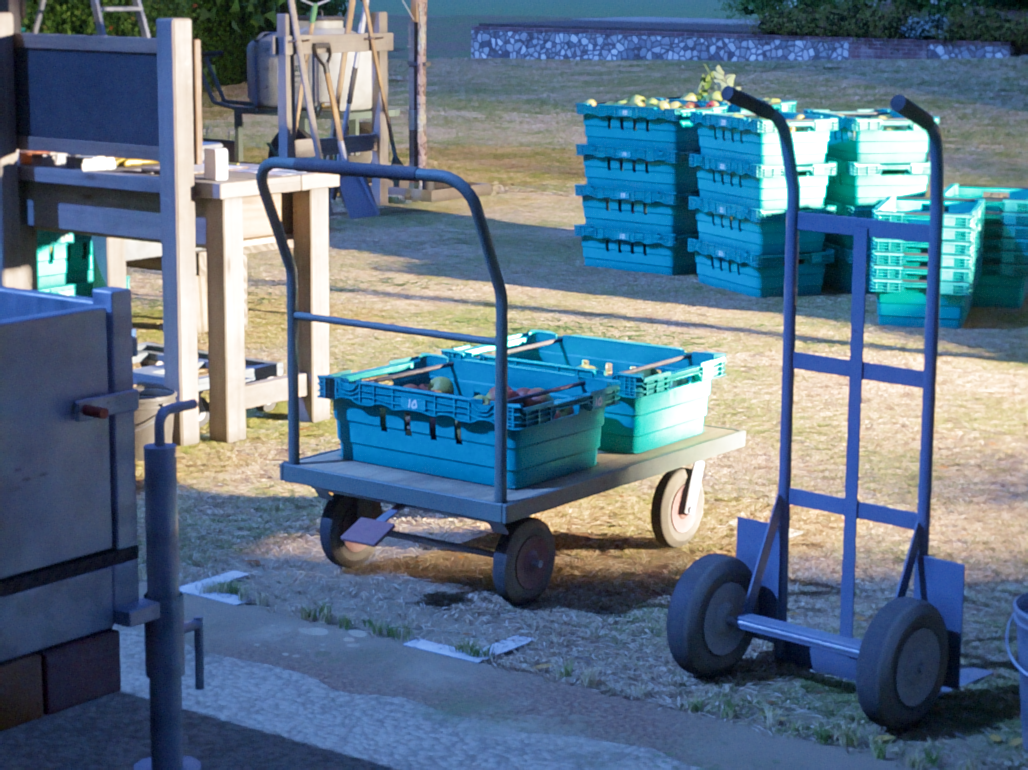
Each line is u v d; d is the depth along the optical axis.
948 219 8.709
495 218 12.456
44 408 3.007
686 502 5.473
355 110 14.166
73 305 3.143
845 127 9.668
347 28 12.842
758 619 4.444
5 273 6.955
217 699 4.362
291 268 5.076
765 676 4.522
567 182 14.393
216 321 6.594
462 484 4.992
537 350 5.841
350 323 5.000
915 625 4.165
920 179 9.688
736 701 4.360
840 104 22.087
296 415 5.147
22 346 2.963
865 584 5.196
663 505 5.420
